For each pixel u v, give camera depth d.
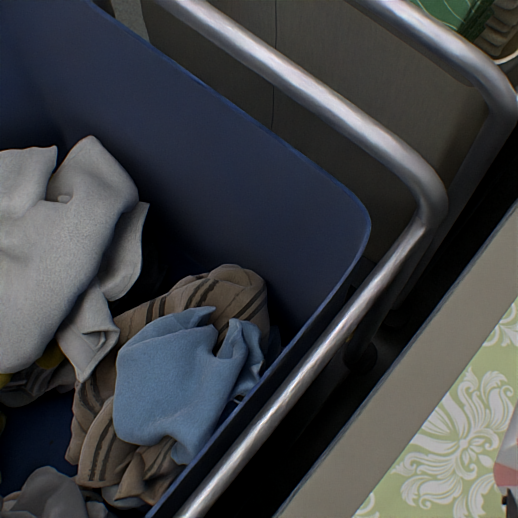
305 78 0.726
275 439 1.371
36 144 1.267
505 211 1.622
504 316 0.700
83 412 1.140
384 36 0.868
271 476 1.495
